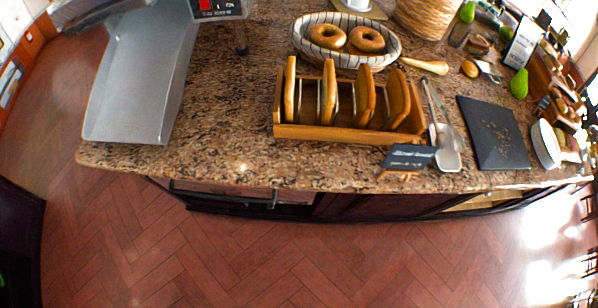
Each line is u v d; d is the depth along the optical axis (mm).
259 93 520
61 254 1016
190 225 1252
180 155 450
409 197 760
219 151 456
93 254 1083
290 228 1272
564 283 751
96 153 444
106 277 1028
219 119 488
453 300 1028
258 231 1259
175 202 1307
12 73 1592
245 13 439
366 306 1068
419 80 564
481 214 1213
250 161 449
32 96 1812
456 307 1000
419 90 547
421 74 576
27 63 1975
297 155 456
